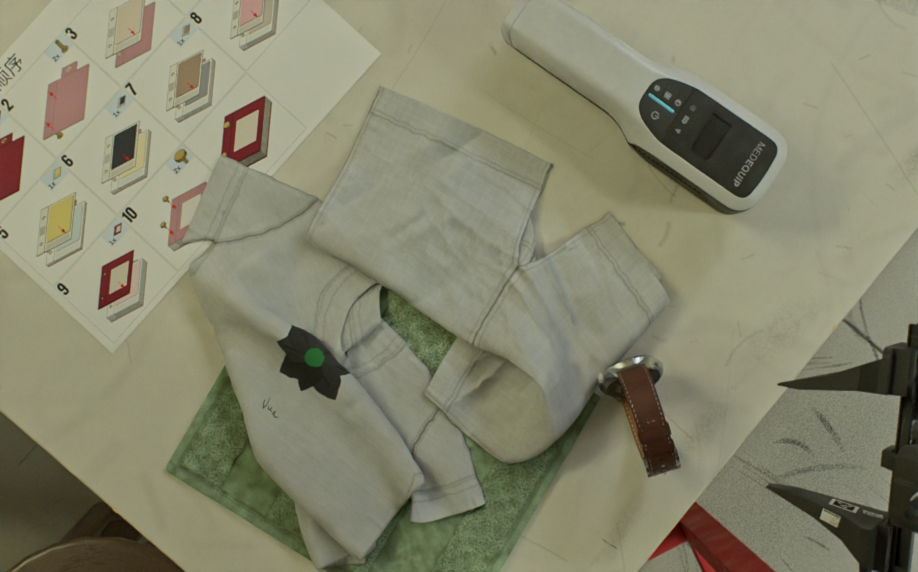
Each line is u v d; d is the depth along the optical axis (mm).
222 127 936
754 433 1686
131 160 935
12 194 934
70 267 932
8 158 935
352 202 922
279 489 923
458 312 920
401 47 939
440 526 922
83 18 939
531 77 939
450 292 921
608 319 920
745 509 1682
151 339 931
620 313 919
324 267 923
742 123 880
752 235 934
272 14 940
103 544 1237
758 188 879
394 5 940
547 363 889
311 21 939
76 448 928
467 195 925
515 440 909
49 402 929
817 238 934
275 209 932
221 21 939
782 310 932
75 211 934
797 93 938
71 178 935
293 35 939
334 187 922
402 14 940
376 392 921
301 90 937
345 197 921
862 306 1693
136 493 927
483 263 923
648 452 856
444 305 919
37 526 1681
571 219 935
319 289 924
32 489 1682
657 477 927
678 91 881
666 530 926
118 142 936
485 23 940
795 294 933
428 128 934
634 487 927
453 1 941
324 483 905
